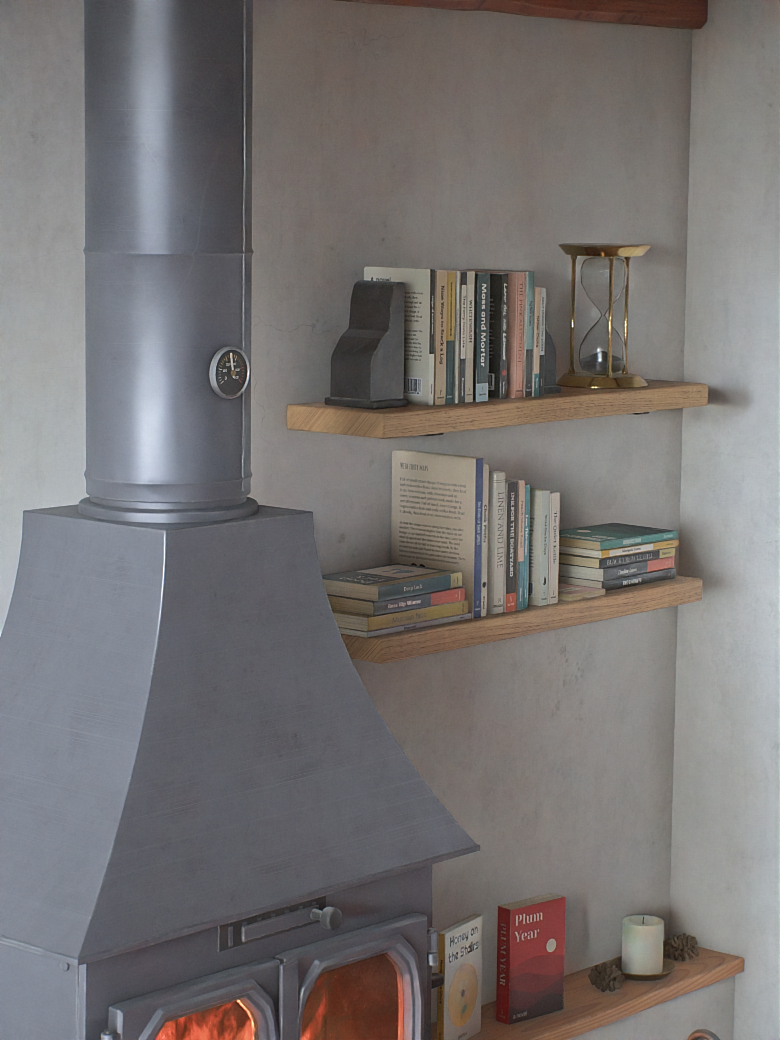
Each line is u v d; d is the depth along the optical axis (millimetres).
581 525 4429
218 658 3121
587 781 4510
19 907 2997
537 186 4255
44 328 3503
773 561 4521
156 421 3116
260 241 3792
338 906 3276
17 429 3485
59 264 3512
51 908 2969
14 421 3480
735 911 4639
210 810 3086
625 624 4549
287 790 3183
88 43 3117
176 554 3071
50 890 2986
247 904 3101
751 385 4517
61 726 3104
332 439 3945
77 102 3509
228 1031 3560
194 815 3066
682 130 4537
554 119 4272
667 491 4606
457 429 3861
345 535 3988
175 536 3068
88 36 3116
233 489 3169
